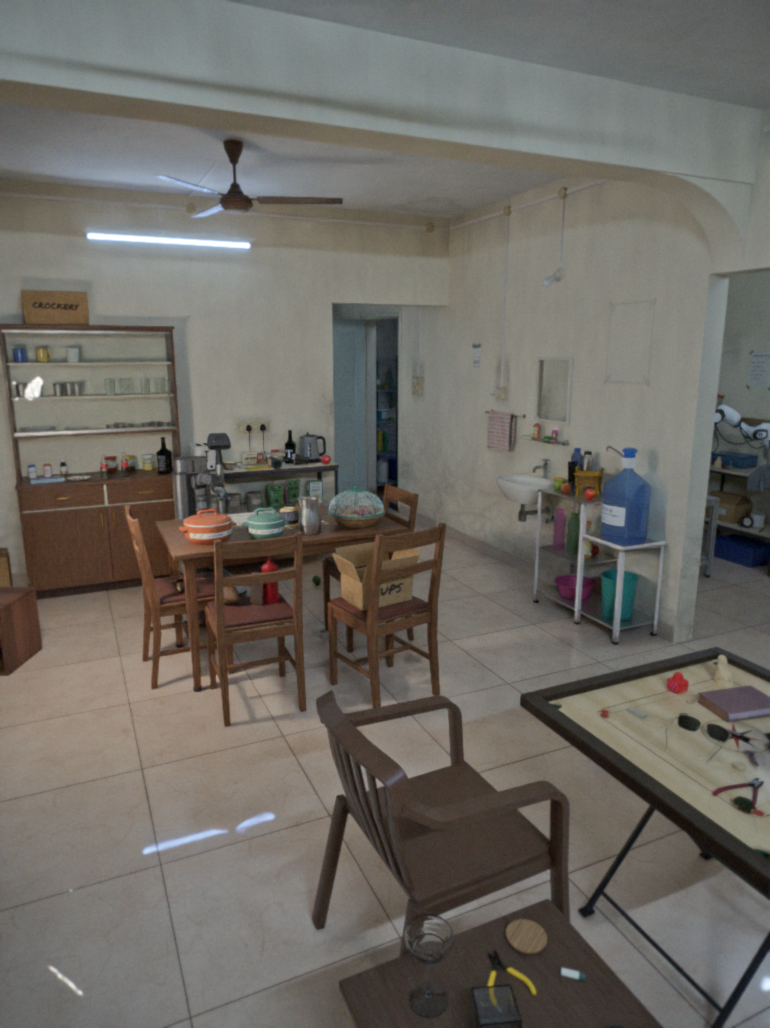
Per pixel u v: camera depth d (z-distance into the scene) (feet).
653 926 6.880
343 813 6.601
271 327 18.216
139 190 16.256
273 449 18.640
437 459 21.661
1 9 6.696
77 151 13.096
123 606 15.572
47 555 15.744
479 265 18.525
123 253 16.419
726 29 8.177
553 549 15.298
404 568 10.557
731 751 6.018
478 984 4.707
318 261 18.380
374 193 16.602
